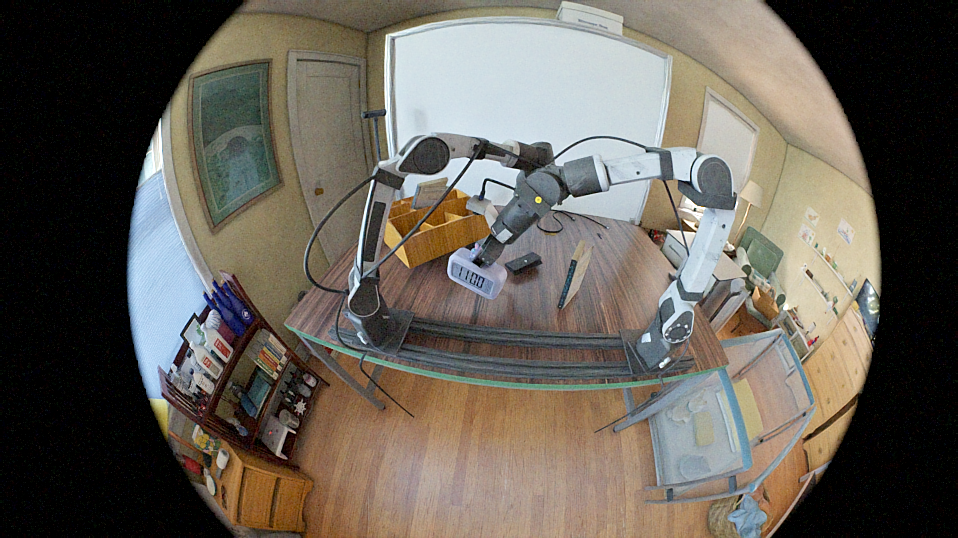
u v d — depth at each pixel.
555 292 0.627
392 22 0.804
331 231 1.395
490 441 0.914
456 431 0.944
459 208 0.797
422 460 0.787
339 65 0.819
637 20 0.606
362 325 0.358
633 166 0.233
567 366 0.411
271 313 0.823
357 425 0.857
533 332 0.477
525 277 0.675
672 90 1.054
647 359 0.391
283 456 0.439
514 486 0.717
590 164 0.258
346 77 0.970
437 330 0.469
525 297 0.607
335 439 0.745
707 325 0.512
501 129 0.885
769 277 1.343
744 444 0.231
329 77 0.806
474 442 0.903
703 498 0.245
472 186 1.085
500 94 0.773
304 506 0.308
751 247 1.533
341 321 0.488
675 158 0.195
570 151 0.921
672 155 0.195
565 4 0.548
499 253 0.375
